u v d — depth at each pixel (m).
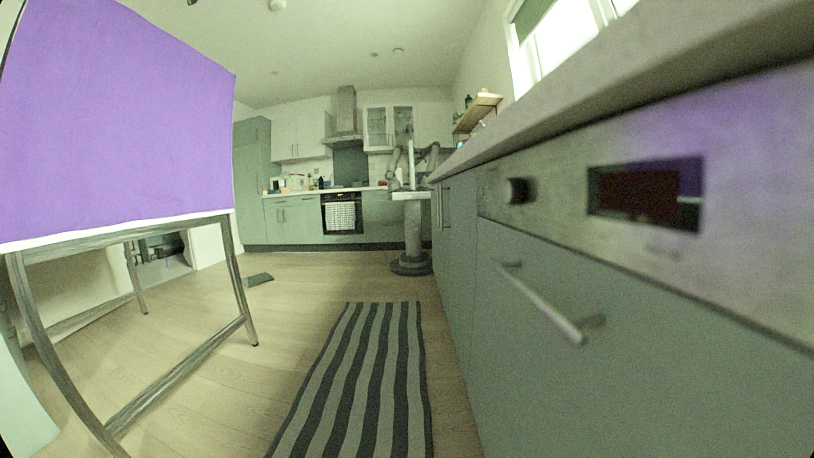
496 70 1.408
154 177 0.434
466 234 0.611
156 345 0.674
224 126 0.757
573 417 0.133
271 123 2.832
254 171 2.687
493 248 0.399
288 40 1.629
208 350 0.596
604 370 0.116
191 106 0.550
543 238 0.229
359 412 0.605
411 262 2.082
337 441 0.476
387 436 0.510
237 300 0.866
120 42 0.197
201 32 1.083
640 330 0.092
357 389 0.717
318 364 0.842
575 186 0.168
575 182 0.167
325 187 2.857
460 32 1.768
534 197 0.244
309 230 2.806
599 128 0.129
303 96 2.994
